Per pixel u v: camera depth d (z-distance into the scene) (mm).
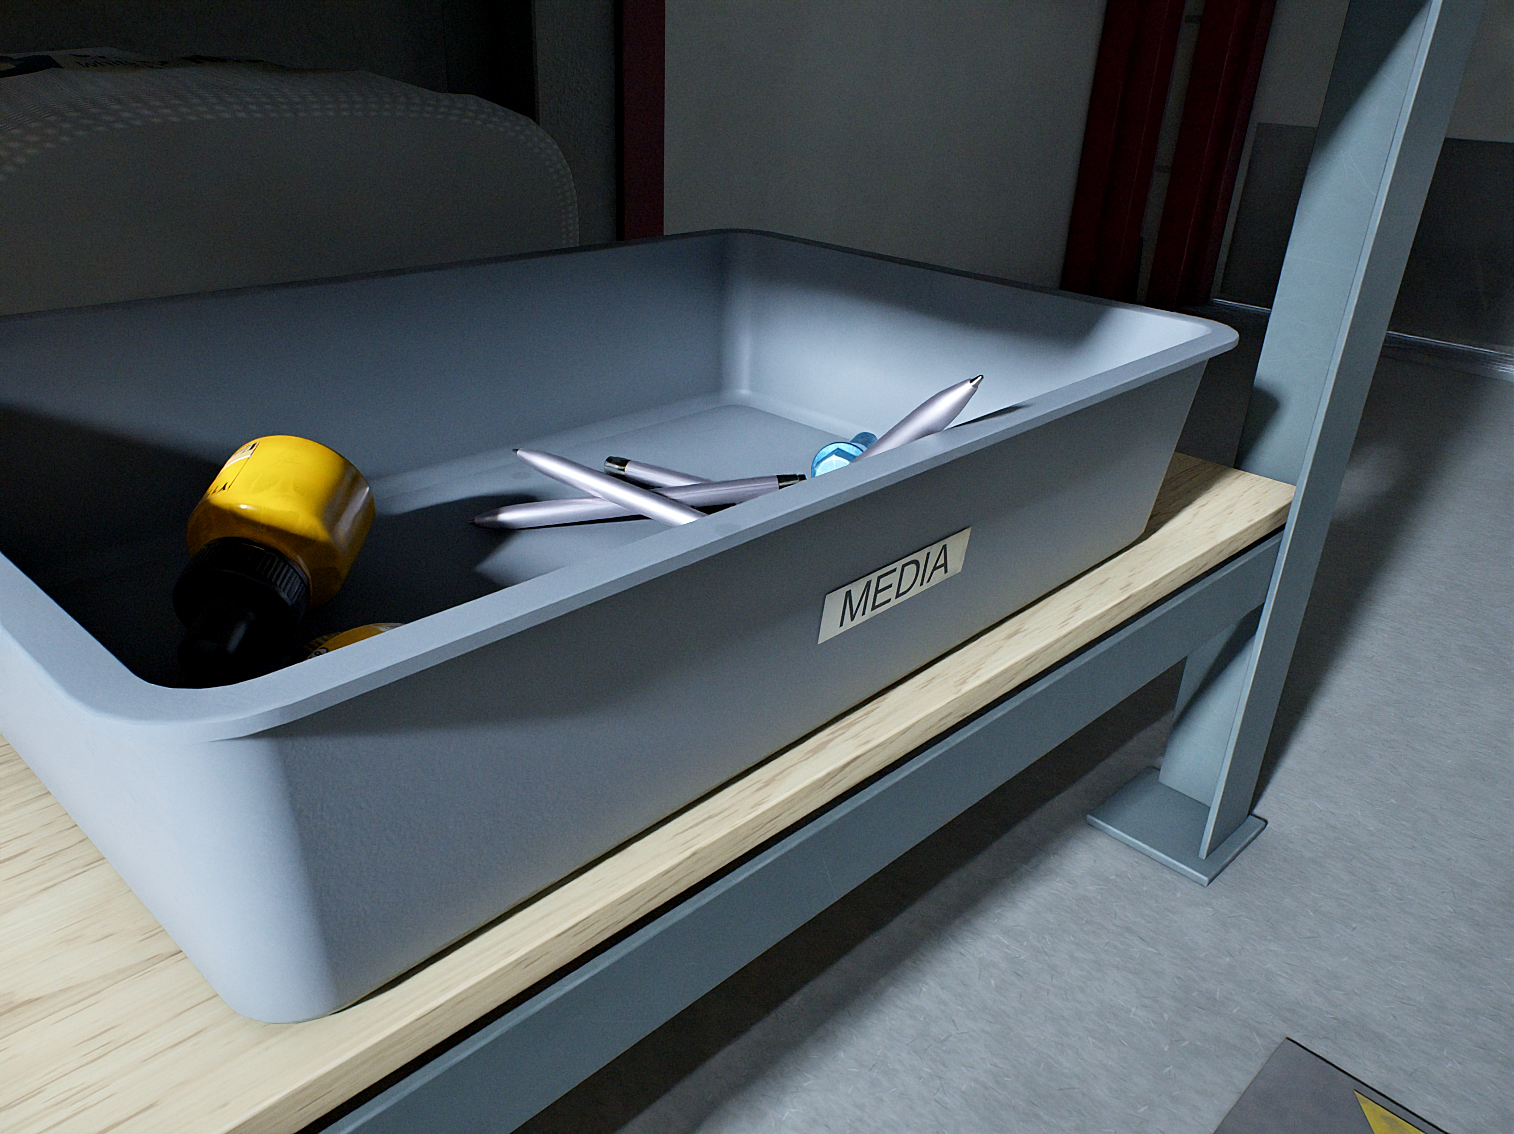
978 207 1612
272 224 504
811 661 319
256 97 487
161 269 479
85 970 250
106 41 755
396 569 423
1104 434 402
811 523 289
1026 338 507
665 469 498
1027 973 531
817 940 544
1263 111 1714
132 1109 220
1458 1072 495
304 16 834
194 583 345
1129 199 1731
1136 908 574
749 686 301
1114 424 405
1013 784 663
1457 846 632
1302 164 1695
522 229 592
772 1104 462
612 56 1024
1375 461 1201
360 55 870
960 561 360
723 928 304
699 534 251
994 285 513
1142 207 1760
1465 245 1581
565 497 492
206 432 430
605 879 282
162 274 480
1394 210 469
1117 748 701
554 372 539
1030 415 338
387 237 542
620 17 1007
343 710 204
